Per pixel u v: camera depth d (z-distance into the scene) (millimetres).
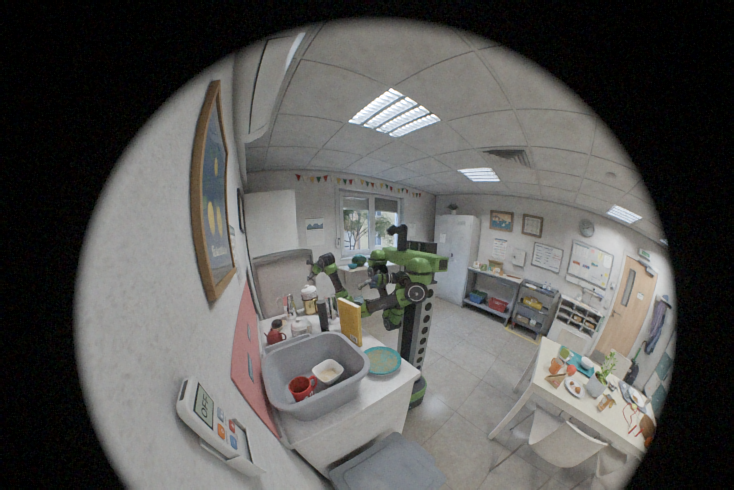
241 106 209
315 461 549
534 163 871
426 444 1143
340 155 1543
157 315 82
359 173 2269
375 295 3625
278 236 1625
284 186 1795
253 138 487
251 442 157
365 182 2463
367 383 672
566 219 1487
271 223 1515
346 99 560
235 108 205
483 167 1460
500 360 1968
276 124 683
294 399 526
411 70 276
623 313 902
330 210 2366
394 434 714
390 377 701
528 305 2348
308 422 500
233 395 232
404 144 1276
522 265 2481
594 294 1368
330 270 892
